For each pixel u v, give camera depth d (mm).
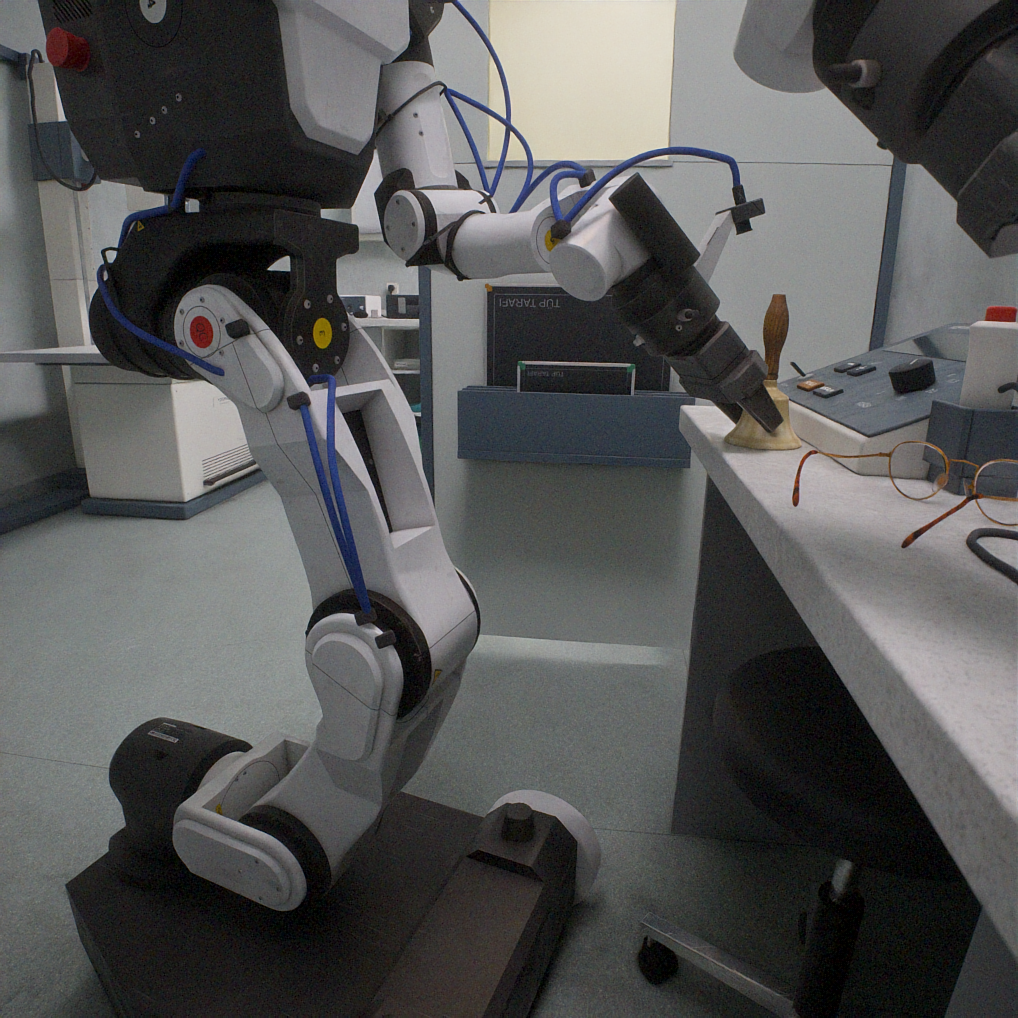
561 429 1542
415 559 679
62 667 1777
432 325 1674
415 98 767
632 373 1513
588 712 1632
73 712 1576
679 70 1448
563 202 685
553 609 1841
